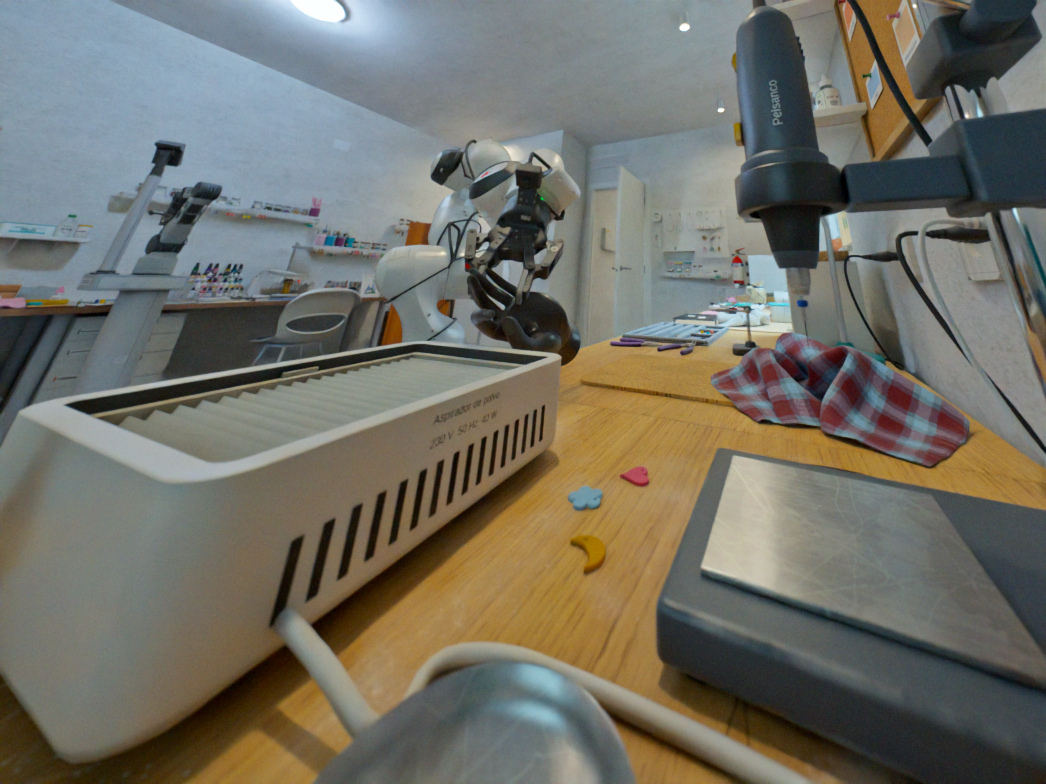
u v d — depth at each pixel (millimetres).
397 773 95
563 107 3792
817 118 710
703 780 101
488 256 433
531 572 172
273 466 129
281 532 129
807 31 889
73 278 2159
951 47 189
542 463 275
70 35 2248
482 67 3099
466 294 708
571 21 2537
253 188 2959
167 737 109
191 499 114
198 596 110
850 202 204
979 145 180
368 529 155
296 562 131
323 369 293
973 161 179
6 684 122
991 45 182
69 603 113
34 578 124
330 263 3403
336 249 3381
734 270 3494
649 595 160
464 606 154
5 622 122
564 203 553
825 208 229
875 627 122
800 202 197
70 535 124
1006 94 309
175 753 105
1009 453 302
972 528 175
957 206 195
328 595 139
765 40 247
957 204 195
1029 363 325
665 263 3911
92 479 130
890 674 109
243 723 112
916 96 232
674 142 4358
